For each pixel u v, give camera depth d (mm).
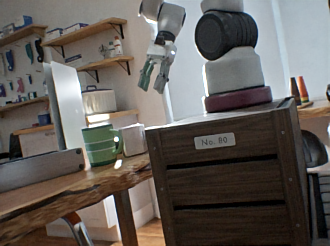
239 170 576
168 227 635
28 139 2635
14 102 3355
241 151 572
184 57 2592
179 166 627
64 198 671
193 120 678
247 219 579
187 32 2554
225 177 587
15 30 3230
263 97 816
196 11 2497
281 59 2309
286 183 547
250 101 803
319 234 601
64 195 673
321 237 588
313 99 2158
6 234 562
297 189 542
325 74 2110
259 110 627
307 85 2171
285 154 544
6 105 3394
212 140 588
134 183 828
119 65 2808
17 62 3442
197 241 618
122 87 2820
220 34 819
